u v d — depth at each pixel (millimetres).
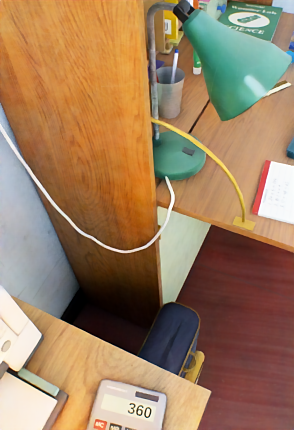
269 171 793
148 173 681
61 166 794
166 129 901
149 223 809
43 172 847
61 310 1297
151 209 765
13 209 886
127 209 806
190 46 1127
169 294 1210
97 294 1319
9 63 622
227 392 1223
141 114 579
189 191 780
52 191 896
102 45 512
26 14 527
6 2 526
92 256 1083
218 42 565
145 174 687
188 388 552
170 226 939
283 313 1373
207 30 564
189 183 793
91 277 1217
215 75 582
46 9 506
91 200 845
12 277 970
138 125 600
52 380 569
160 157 804
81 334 611
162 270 1013
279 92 967
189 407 537
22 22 542
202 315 1387
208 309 1400
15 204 887
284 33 1151
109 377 568
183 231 1097
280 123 893
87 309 1426
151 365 575
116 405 527
